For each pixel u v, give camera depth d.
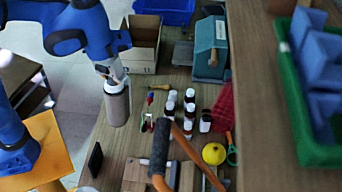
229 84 1.328
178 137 0.654
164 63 1.425
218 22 1.327
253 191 0.322
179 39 1.559
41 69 2.101
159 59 1.445
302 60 0.378
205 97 1.279
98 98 2.413
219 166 1.049
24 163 1.006
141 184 0.946
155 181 0.523
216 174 0.973
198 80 1.338
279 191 0.321
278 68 0.468
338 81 0.349
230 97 1.180
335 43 0.350
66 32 0.655
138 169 0.984
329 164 0.325
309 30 0.367
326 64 0.372
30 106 2.129
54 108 2.331
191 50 1.440
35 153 1.035
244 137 0.375
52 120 1.176
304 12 0.384
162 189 0.526
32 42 2.951
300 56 0.385
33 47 2.891
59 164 1.037
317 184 0.324
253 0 0.624
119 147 1.101
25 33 3.074
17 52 2.840
